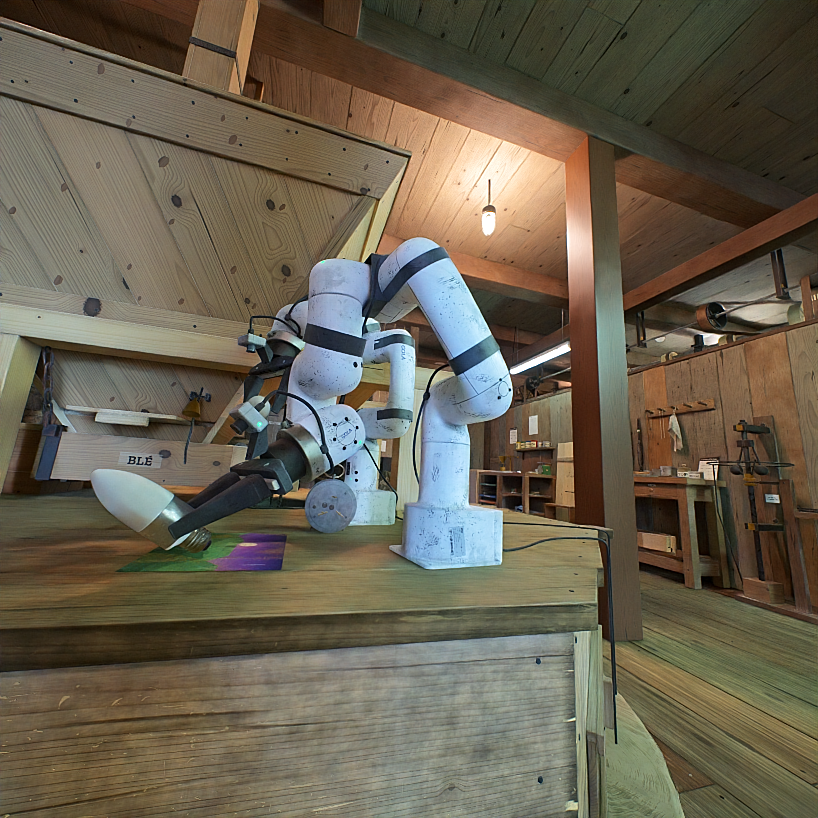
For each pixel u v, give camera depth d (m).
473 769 0.339
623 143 2.328
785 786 0.914
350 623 0.307
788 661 1.620
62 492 1.061
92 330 0.824
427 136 2.609
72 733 0.262
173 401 1.003
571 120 2.218
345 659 0.323
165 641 0.268
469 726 0.345
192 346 0.881
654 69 2.101
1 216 0.797
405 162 0.933
